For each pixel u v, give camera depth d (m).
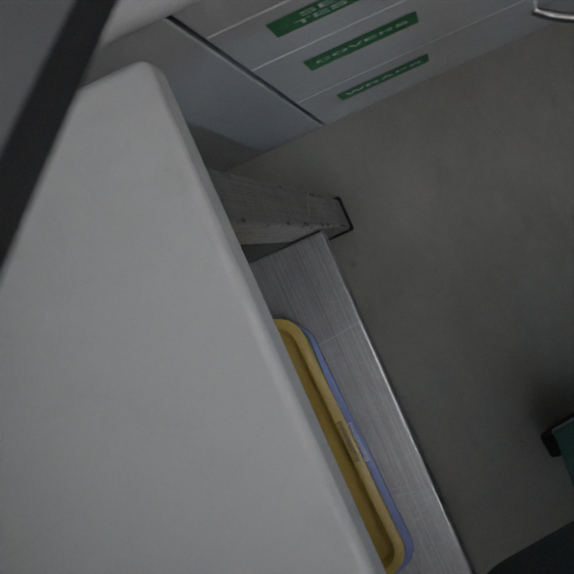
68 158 0.530
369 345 1.141
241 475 0.524
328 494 0.520
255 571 0.525
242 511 0.525
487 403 1.388
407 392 1.400
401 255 1.396
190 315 0.525
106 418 0.531
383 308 1.400
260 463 0.523
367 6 0.799
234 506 0.525
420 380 1.398
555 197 1.370
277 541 0.523
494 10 1.016
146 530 0.531
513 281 1.380
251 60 0.811
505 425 1.387
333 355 1.146
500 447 1.388
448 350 1.392
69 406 0.533
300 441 0.521
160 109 0.524
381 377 1.140
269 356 0.522
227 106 0.935
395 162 1.393
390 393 1.140
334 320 1.144
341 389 1.146
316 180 1.405
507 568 0.080
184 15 0.634
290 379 0.526
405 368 1.399
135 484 0.531
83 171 0.529
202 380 0.525
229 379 0.524
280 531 0.523
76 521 0.535
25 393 0.536
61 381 0.533
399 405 1.141
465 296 1.388
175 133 0.525
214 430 0.525
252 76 0.876
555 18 1.092
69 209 0.530
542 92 1.368
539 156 1.371
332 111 1.194
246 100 0.944
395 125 1.391
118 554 0.533
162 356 0.527
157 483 0.529
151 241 0.526
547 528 1.384
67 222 0.531
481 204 1.382
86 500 0.534
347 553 0.519
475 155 1.381
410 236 1.393
